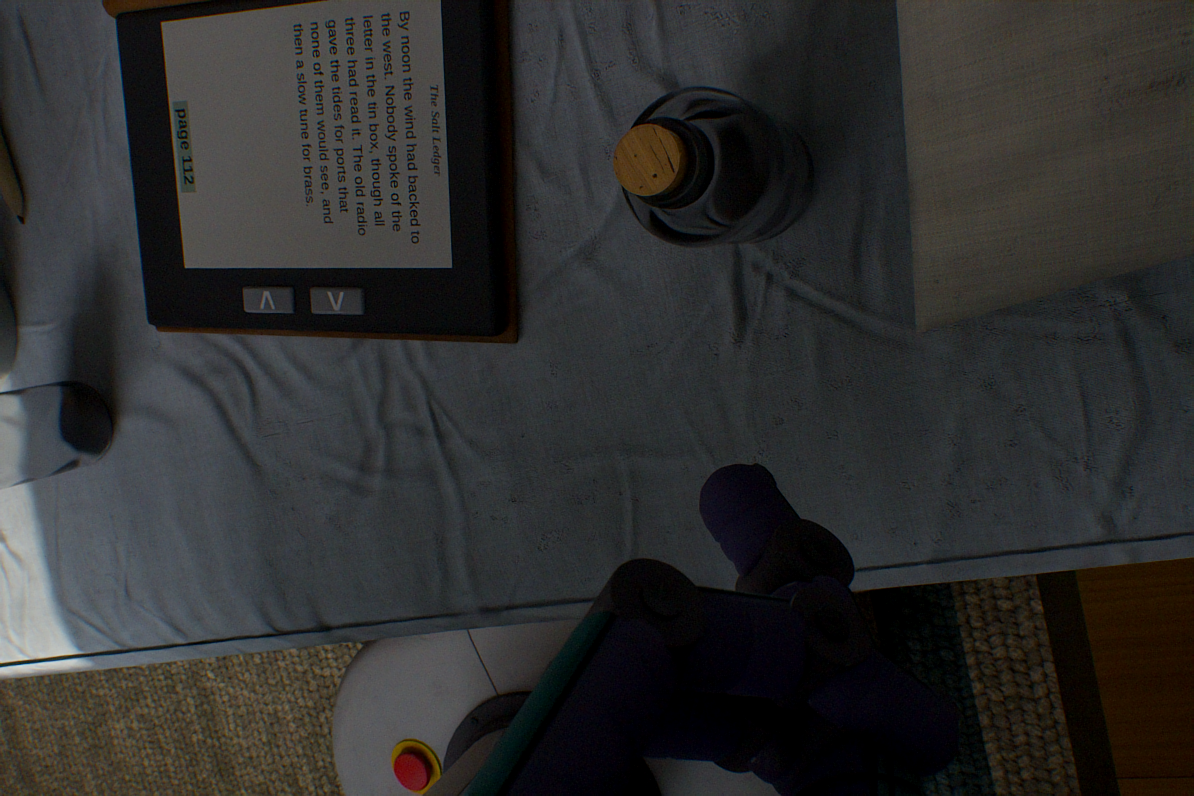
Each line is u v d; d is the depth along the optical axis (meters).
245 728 1.219
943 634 0.857
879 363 0.294
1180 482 0.272
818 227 0.293
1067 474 0.281
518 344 0.341
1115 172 0.191
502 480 0.355
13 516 0.466
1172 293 0.261
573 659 0.094
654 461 0.330
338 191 0.344
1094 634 0.813
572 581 0.357
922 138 0.213
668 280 0.315
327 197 0.346
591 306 0.327
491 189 0.321
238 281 0.369
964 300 0.222
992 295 0.219
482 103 0.316
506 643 0.724
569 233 0.325
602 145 0.315
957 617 0.849
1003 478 0.287
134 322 0.411
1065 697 0.828
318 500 0.390
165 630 0.447
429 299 0.338
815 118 0.288
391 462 0.372
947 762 0.108
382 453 0.373
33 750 1.396
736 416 0.315
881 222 0.286
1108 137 0.188
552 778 0.082
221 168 0.362
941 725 0.107
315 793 1.193
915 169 0.217
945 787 0.883
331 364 0.374
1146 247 0.201
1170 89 0.179
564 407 0.339
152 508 0.428
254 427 0.396
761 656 0.105
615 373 0.329
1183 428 0.266
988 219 0.208
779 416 0.310
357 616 0.403
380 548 0.383
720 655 0.103
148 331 0.409
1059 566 0.301
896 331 0.291
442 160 0.325
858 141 0.284
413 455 0.368
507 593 0.370
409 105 0.326
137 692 1.285
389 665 0.773
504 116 0.322
